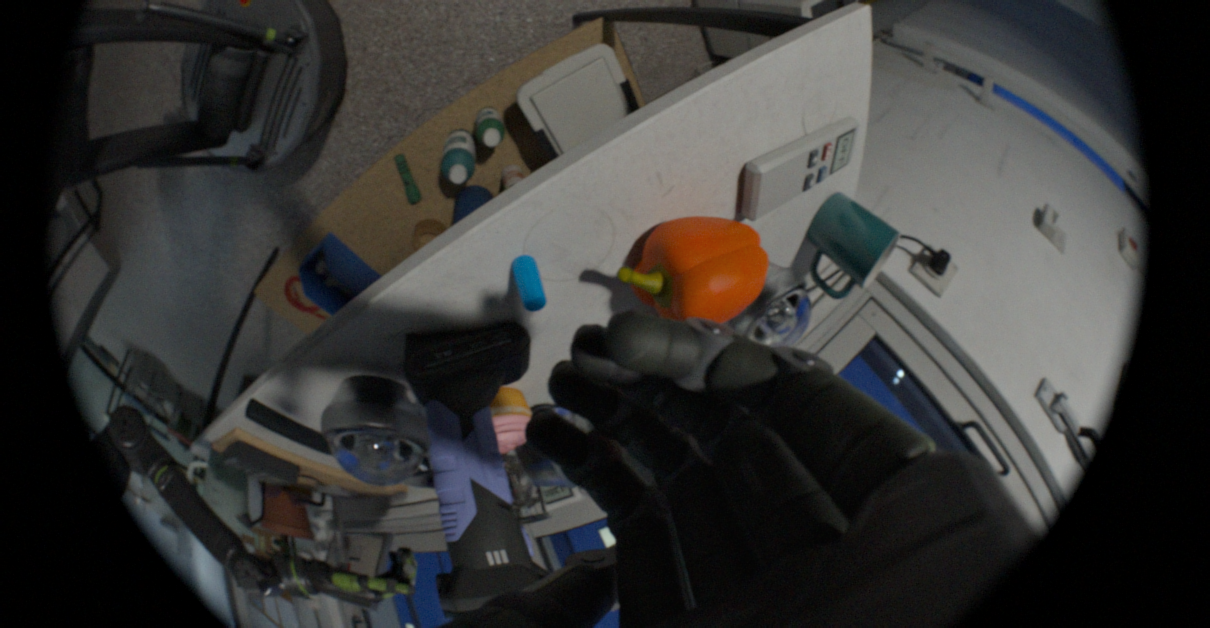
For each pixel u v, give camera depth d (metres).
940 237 0.357
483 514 0.103
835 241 0.281
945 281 0.303
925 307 0.312
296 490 0.273
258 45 0.363
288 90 0.460
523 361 0.208
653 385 0.069
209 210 0.593
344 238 0.696
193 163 0.289
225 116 0.341
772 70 0.179
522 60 0.658
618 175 0.180
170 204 0.457
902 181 0.473
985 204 0.314
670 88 1.116
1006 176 0.295
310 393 0.180
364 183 0.653
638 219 0.204
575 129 0.640
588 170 0.171
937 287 0.308
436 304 0.181
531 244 0.184
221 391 0.913
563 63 0.563
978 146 0.383
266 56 0.378
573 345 0.072
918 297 0.329
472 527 0.095
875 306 0.396
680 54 1.051
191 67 0.264
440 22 0.728
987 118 0.393
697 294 0.158
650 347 0.053
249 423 0.167
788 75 0.186
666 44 1.012
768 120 0.201
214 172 0.560
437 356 0.173
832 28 0.177
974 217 0.323
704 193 0.215
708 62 1.095
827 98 0.215
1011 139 0.312
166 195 0.433
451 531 0.091
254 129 0.450
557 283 0.209
